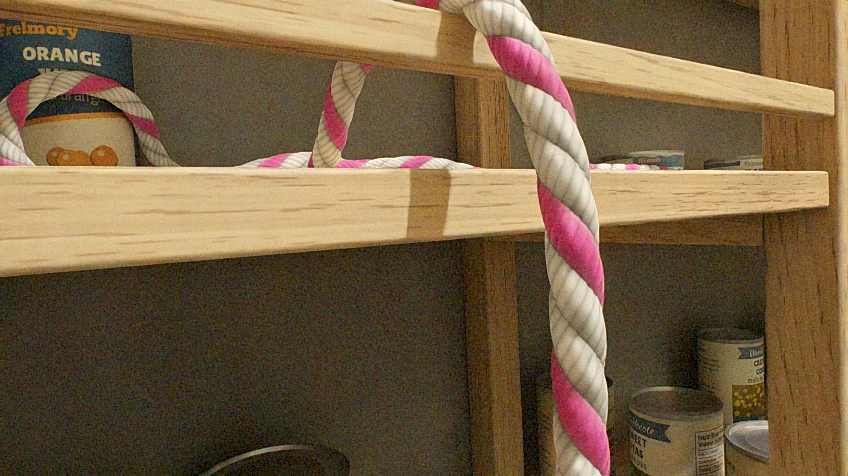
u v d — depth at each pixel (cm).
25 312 34.8
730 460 39.6
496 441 51.5
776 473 30.5
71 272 36.1
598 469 11.6
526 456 59.5
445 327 53.2
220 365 41.5
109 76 29.9
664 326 73.4
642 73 18.3
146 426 38.7
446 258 53.2
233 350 42.0
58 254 9.5
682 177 20.2
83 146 28.8
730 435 40.7
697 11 77.0
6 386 34.3
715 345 68.7
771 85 23.3
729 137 82.2
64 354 36.0
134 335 38.2
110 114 29.9
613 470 52.9
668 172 19.7
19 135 25.9
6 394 34.3
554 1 61.1
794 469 29.7
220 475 37.5
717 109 80.2
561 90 11.7
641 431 46.6
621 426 68.6
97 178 9.9
